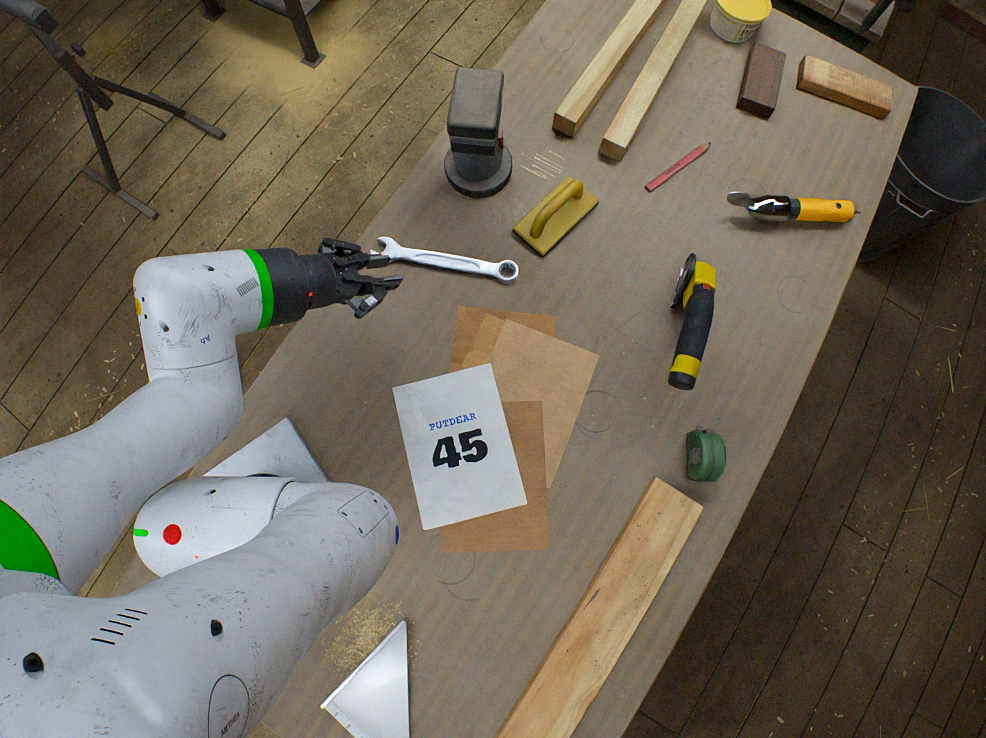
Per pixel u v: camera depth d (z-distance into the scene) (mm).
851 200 968
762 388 879
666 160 990
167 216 1913
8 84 2110
